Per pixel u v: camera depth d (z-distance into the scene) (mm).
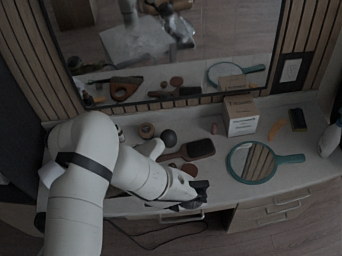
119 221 1488
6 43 692
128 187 374
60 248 197
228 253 1351
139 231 1448
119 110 1007
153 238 1419
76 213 230
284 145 996
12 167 697
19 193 808
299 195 1024
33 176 828
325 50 950
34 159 868
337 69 1081
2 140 671
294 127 1030
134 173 367
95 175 274
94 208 251
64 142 292
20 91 840
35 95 873
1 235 1259
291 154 966
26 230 1126
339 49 992
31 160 842
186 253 1354
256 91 1054
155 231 1454
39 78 819
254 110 966
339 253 1264
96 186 269
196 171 918
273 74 998
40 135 960
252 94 1063
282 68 990
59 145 294
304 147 985
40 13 650
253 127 1003
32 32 687
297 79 1052
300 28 853
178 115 1068
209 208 911
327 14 822
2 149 660
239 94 1049
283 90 1088
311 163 932
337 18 840
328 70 1075
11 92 772
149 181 396
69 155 269
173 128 1064
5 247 1200
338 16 834
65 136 294
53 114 964
